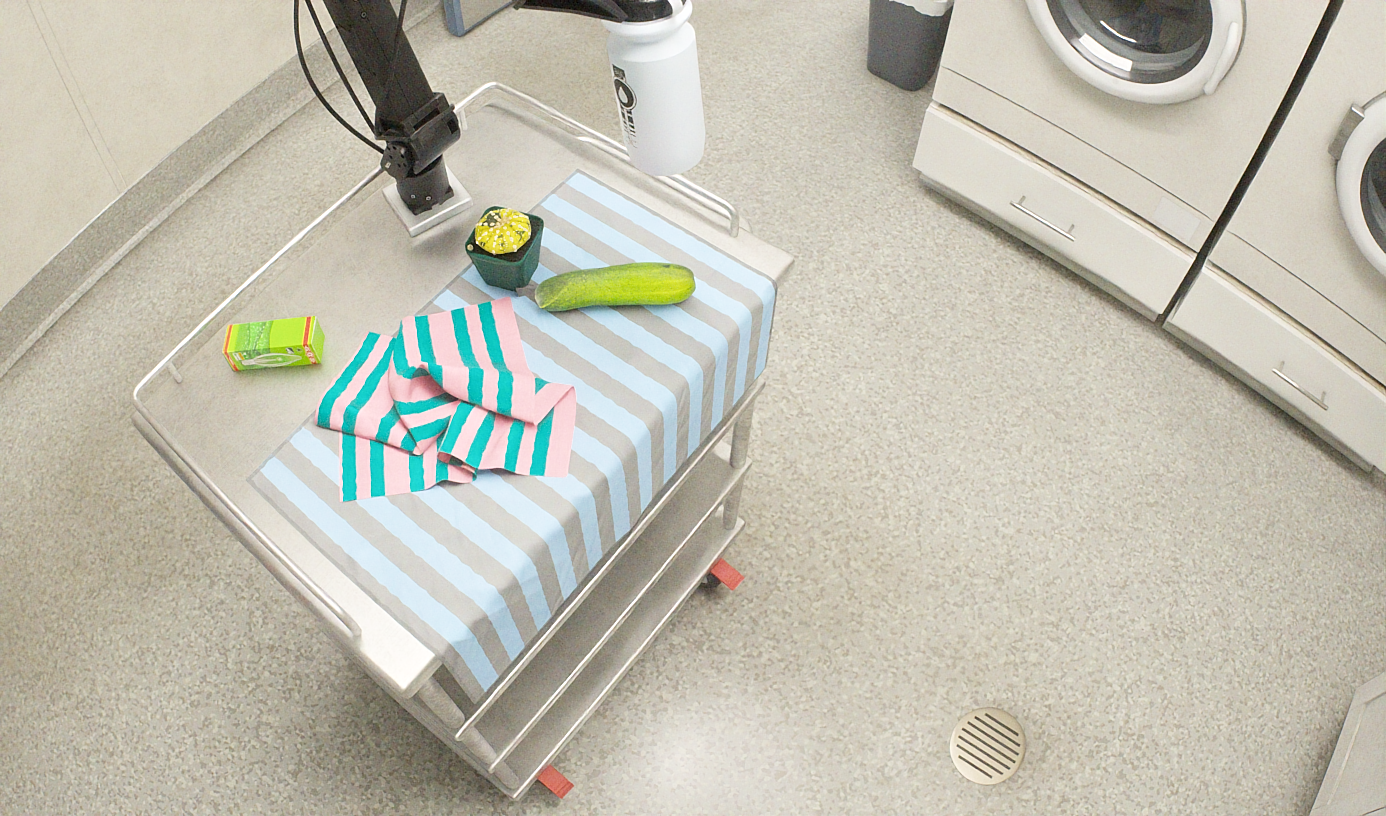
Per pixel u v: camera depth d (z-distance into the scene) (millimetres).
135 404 928
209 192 2327
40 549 1776
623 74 766
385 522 912
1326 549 1802
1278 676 1653
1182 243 1868
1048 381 2033
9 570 1744
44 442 1920
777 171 2348
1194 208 1768
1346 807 1259
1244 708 1623
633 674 1696
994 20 1784
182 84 2119
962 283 2172
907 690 1678
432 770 1589
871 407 1994
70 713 1588
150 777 1538
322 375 1001
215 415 973
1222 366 2059
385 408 971
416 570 886
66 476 1875
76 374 2021
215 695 1638
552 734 1480
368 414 952
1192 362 2067
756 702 1669
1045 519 1858
